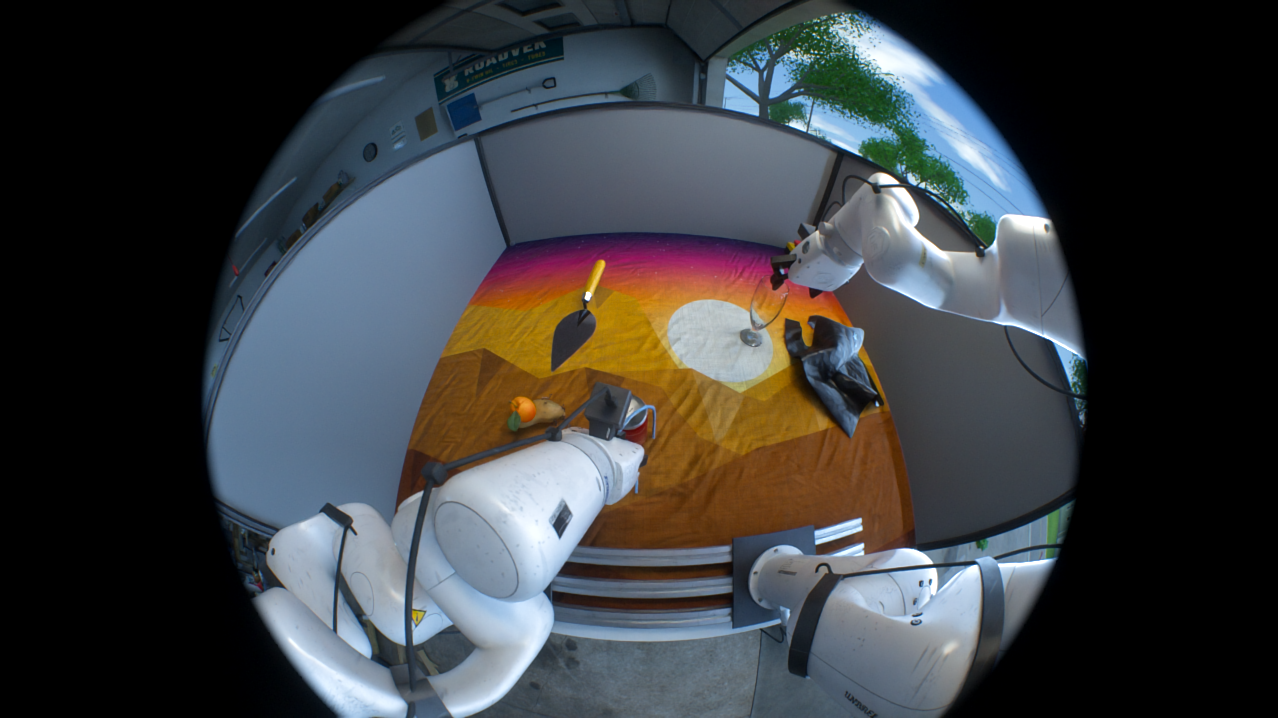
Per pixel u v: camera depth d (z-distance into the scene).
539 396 0.572
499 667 0.074
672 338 0.657
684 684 0.741
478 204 0.663
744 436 0.528
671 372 0.606
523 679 0.699
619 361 0.620
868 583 0.119
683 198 0.812
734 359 0.628
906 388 0.487
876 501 0.434
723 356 0.631
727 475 0.488
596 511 0.168
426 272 0.514
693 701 0.671
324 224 0.126
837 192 0.608
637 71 1.024
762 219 0.852
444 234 0.543
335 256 0.195
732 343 0.653
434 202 0.447
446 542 0.088
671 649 0.863
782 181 0.679
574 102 1.304
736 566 0.370
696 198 0.808
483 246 0.774
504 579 0.084
